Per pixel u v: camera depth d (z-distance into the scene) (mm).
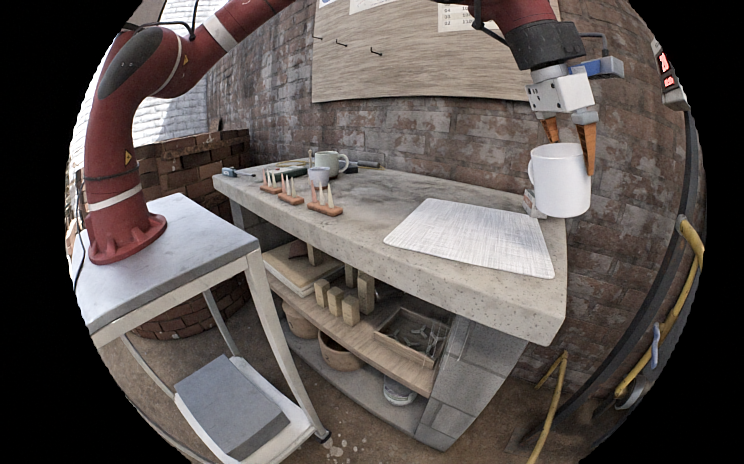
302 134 1328
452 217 523
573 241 656
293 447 468
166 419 430
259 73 1485
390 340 643
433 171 909
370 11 824
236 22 342
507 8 202
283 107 1383
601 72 211
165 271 228
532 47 216
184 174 891
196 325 1014
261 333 1137
